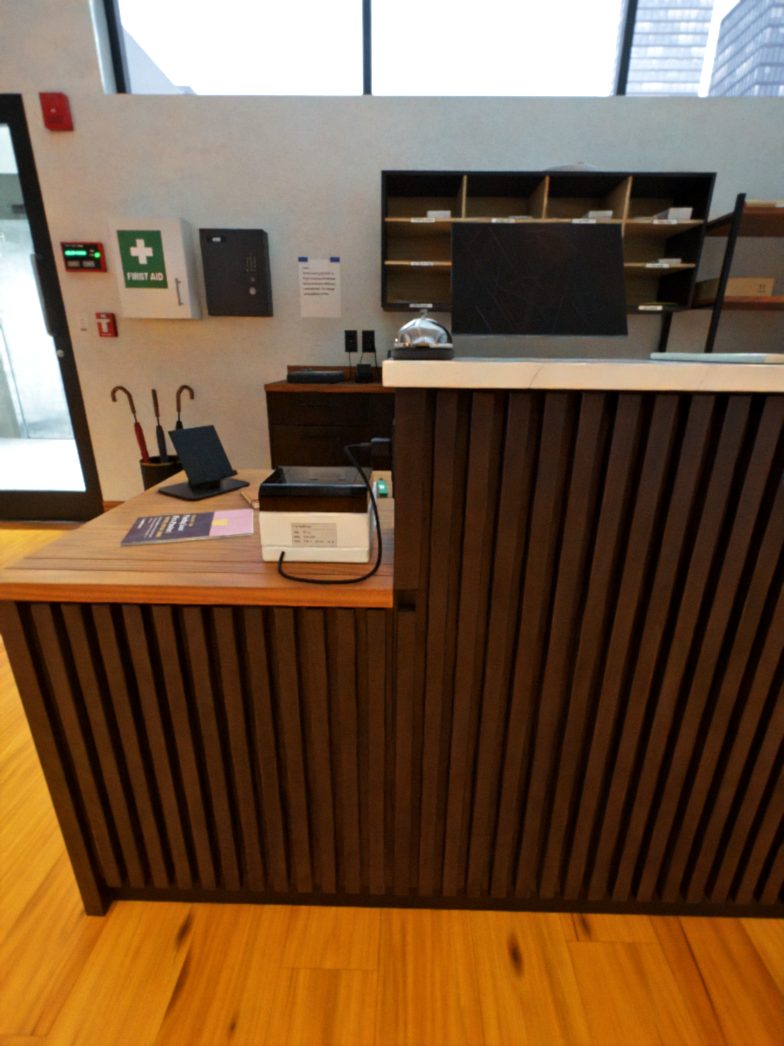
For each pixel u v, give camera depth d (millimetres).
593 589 678
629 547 656
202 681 743
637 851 846
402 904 960
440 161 2358
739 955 896
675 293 2352
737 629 697
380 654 720
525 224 699
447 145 2335
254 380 2720
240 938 913
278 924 936
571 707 746
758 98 2252
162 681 771
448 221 2161
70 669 752
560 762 785
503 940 915
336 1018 806
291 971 866
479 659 746
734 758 773
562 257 690
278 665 757
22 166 2399
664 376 565
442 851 886
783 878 862
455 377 570
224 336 2645
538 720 757
